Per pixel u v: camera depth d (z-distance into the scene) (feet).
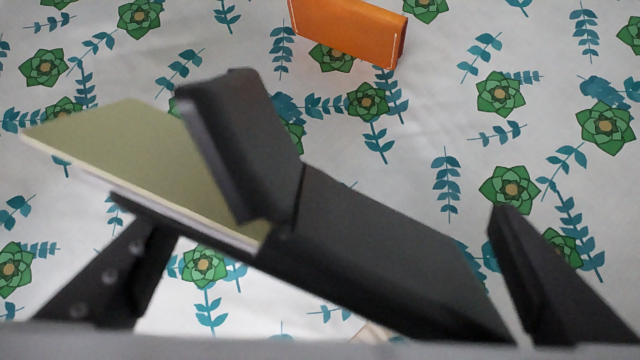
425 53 1.509
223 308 1.286
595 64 1.461
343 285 0.301
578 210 1.318
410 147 1.407
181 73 1.537
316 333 1.251
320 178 0.440
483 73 1.473
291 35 1.560
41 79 1.559
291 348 0.167
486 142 1.399
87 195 1.417
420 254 0.392
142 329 1.281
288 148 0.418
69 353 0.164
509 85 1.455
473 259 1.291
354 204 0.429
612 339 0.264
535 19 1.526
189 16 1.608
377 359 0.164
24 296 1.329
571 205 1.323
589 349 0.249
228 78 0.332
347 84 1.489
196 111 0.268
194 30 1.588
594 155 1.367
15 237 1.387
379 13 1.294
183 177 0.340
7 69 1.579
